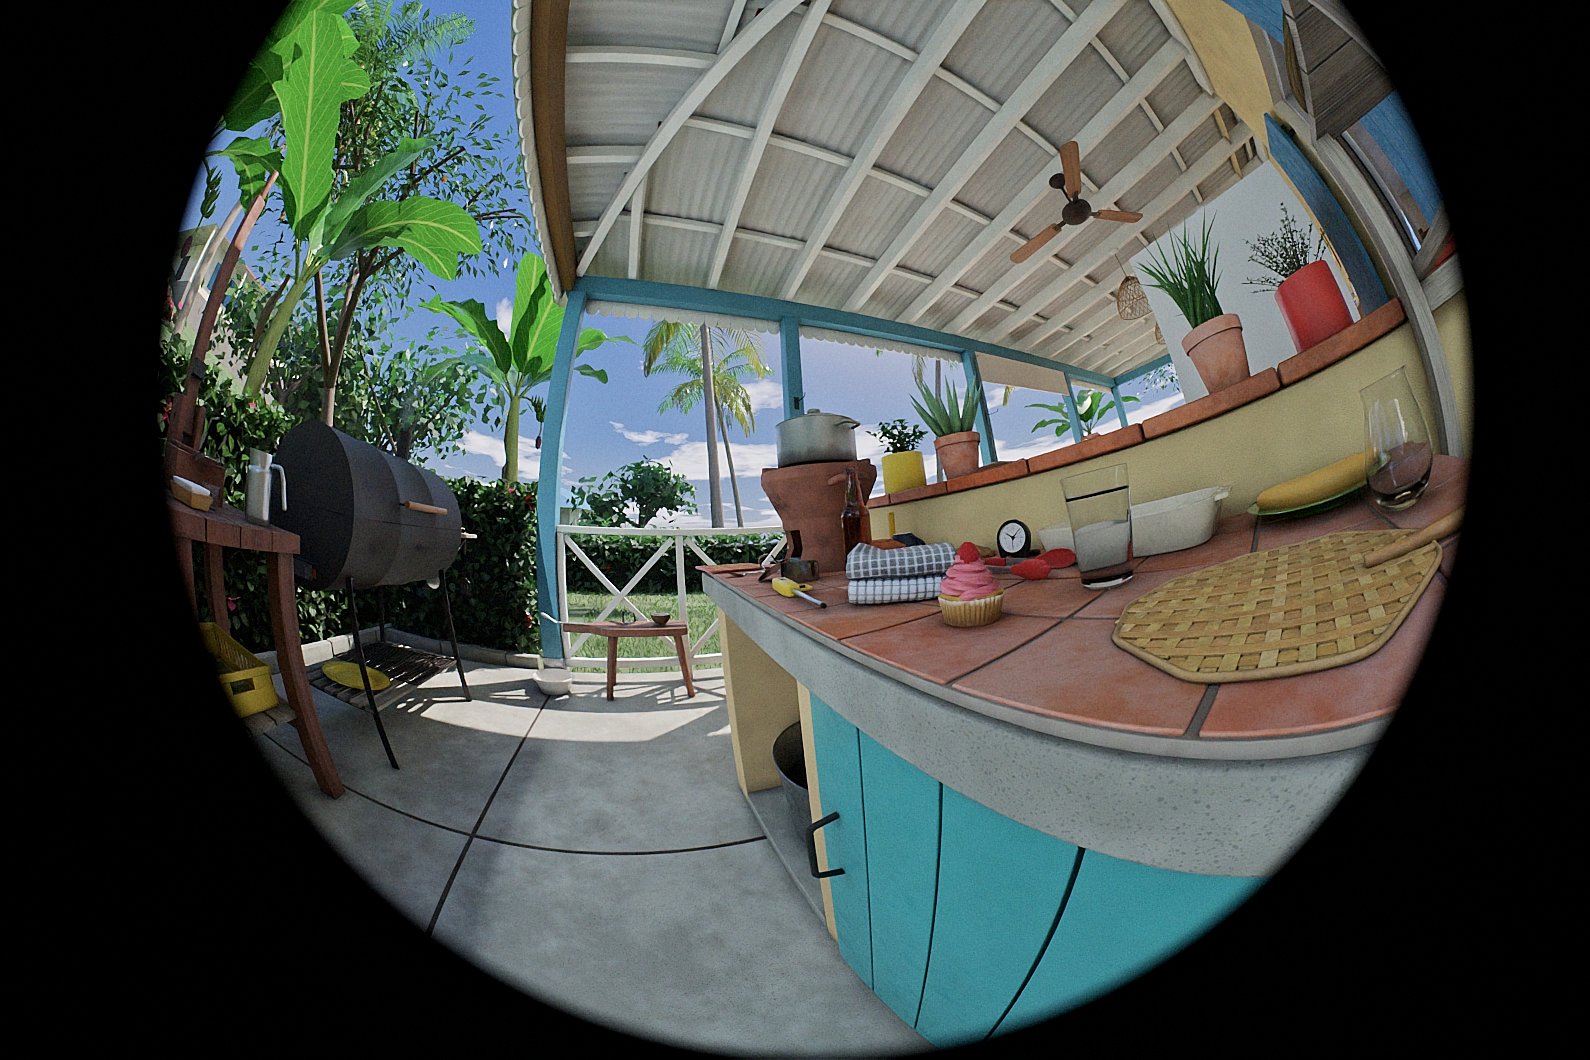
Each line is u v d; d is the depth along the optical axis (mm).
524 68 802
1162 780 52
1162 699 87
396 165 1384
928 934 96
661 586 5246
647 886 319
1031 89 1406
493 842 256
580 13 870
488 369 4265
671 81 1411
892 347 3414
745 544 6170
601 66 1181
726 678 931
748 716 856
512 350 4112
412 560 843
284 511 341
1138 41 1020
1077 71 1349
